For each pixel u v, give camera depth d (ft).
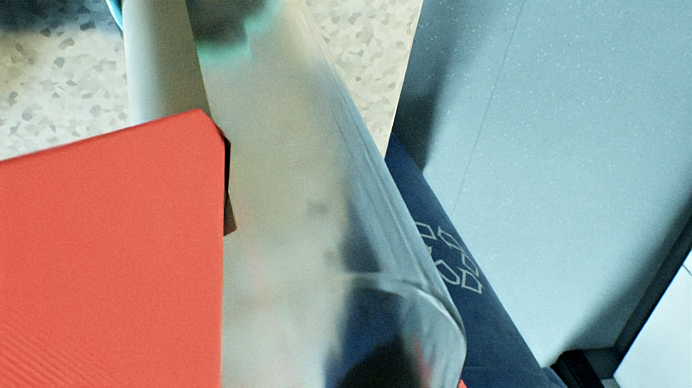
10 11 0.447
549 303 6.161
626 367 6.370
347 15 0.510
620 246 5.906
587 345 6.766
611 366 6.698
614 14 4.379
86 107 0.502
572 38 4.411
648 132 5.125
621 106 4.891
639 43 4.577
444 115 4.534
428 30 4.104
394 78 0.555
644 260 6.124
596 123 4.931
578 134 4.953
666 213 5.785
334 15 0.507
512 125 4.739
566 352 6.714
